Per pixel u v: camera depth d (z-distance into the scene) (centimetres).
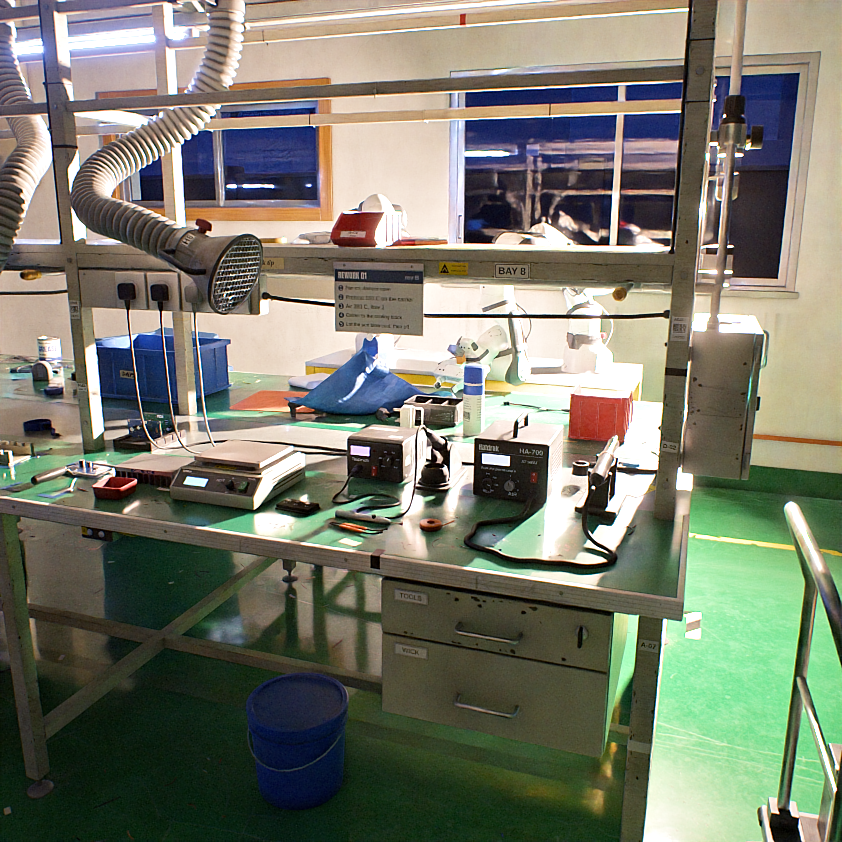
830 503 396.4
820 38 359.4
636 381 285.5
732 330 150.9
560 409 241.1
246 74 456.8
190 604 288.4
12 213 181.8
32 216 531.2
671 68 137.0
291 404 231.7
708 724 220.3
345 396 232.5
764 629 272.4
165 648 258.4
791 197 384.5
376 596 295.7
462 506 160.9
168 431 210.2
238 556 330.3
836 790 117.0
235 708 226.7
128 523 153.9
